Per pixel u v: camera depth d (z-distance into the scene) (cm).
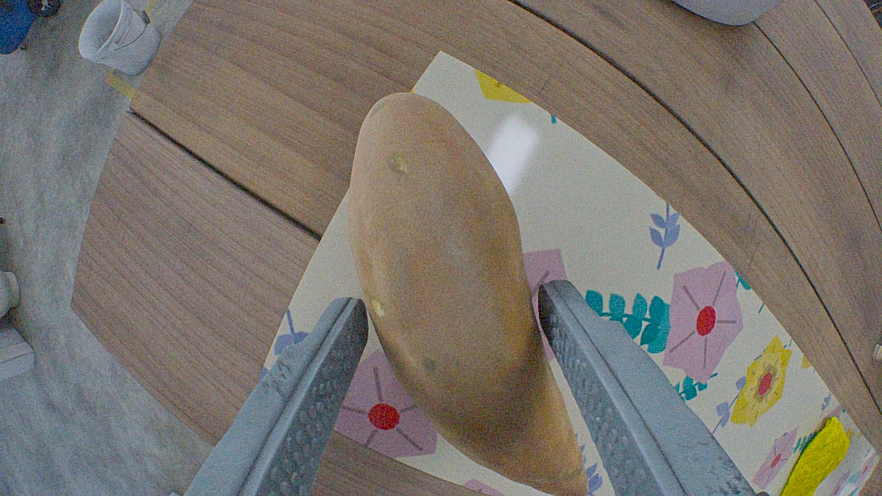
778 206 16.4
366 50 14.0
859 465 22.3
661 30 14.8
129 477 99.5
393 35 14.0
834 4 15.6
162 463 100.3
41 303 88.1
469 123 14.3
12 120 76.2
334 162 14.4
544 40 14.5
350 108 14.2
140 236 13.7
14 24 58.3
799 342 17.7
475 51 14.3
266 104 13.8
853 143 16.9
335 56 13.9
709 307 16.0
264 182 14.2
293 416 6.0
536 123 14.5
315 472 6.2
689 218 15.8
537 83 14.7
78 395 93.8
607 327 8.2
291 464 5.3
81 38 58.2
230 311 14.6
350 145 14.4
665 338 15.9
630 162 15.3
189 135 13.6
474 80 14.2
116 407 96.4
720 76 15.3
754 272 16.5
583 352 7.5
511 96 14.3
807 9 15.4
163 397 14.6
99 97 83.8
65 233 87.5
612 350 7.2
